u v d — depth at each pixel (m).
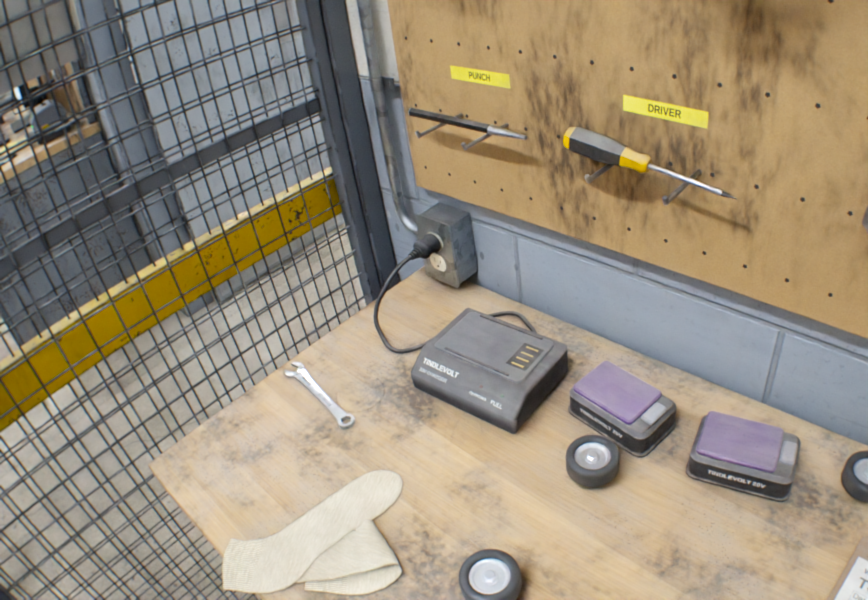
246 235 0.952
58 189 1.998
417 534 0.658
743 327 0.757
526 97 0.758
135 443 1.928
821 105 0.542
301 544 0.643
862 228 0.575
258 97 2.430
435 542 0.649
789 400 0.767
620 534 0.644
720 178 0.650
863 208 0.565
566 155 0.766
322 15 0.881
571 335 0.915
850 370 0.687
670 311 0.820
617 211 0.762
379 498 0.696
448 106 0.849
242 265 0.962
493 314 0.956
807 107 0.552
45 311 2.075
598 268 0.862
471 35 0.759
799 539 0.614
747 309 0.740
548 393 0.810
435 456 0.748
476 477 0.719
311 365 0.894
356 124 0.996
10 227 1.869
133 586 1.473
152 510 1.700
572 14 0.657
